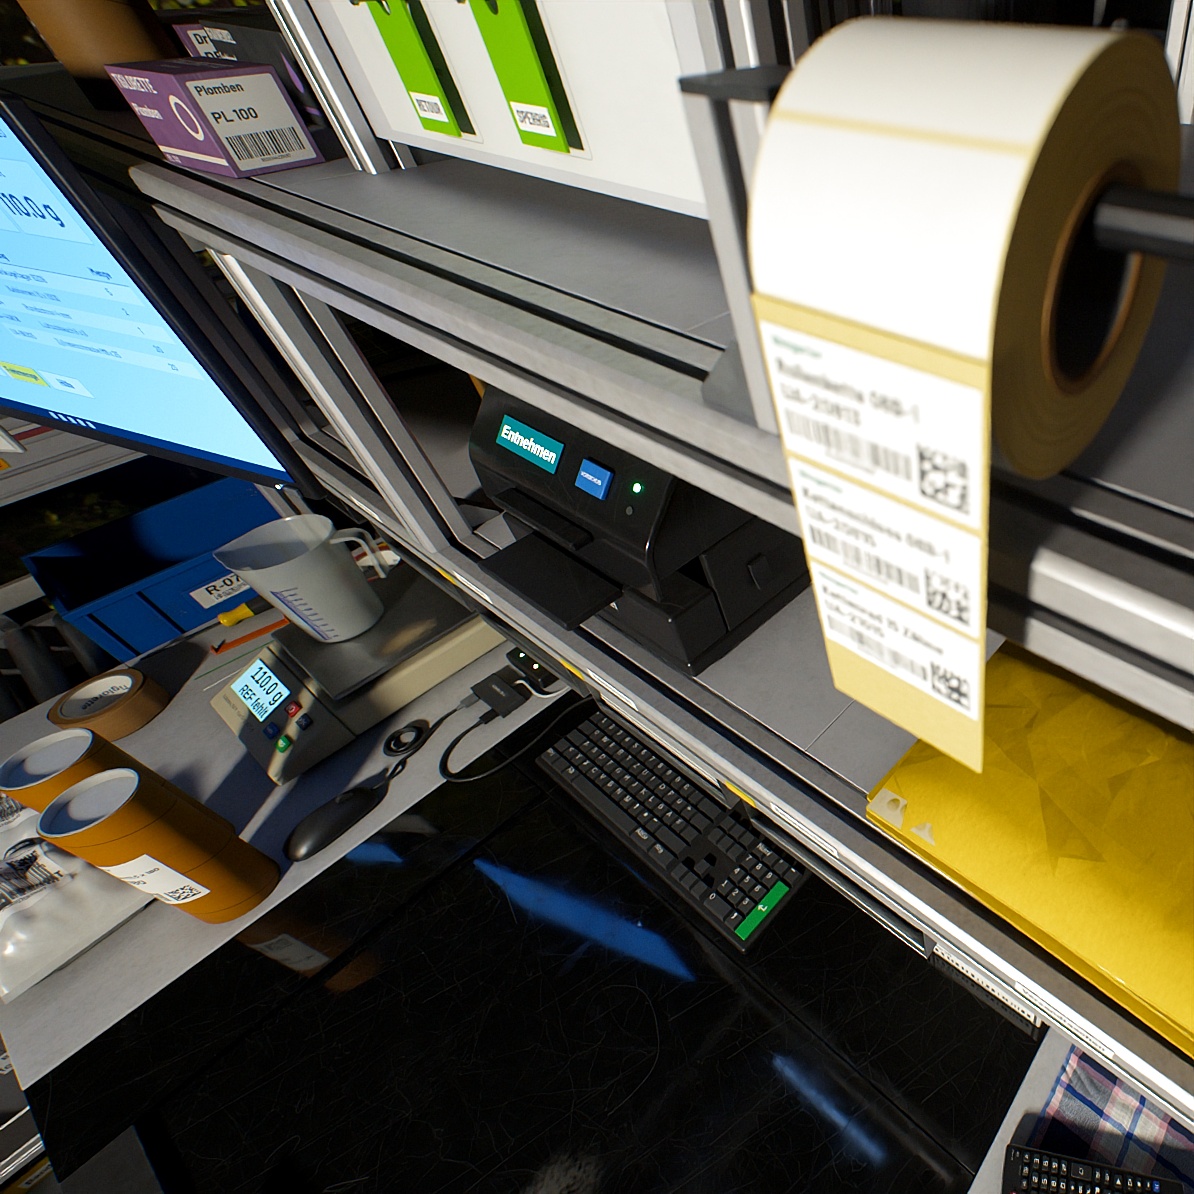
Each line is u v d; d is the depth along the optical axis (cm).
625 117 32.0
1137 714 45.4
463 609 110.8
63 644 154.3
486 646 113.0
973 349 12.2
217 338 71.0
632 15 28.4
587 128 33.9
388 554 127.4
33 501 149.4
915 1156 67.4
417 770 98.7
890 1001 77.3
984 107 11.4
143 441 66.8
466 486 72.5
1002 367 12.6
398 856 89.4
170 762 99.5
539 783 97.2
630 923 84.5
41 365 63.4
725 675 53.9
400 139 45.0
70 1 59.7
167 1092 71.0
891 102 12.2
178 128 45.7
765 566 54.1
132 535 149.9
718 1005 78.0
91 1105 70.2
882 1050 73.9
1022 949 39.2
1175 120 15.0
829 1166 66.9
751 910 82.6
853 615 19.9
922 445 14.1
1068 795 40.7
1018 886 38.3
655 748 61.2
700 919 83.7
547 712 106.2
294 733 97.8
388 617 109.4
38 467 111.2
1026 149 10.9
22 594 146.5
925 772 43.1
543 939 83.1
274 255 43.0
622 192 35.2
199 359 54.2
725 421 23.1
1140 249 13.5
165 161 50.1
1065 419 16.1
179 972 79.3
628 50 29.6
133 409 63.1
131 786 73.6
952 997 77.6
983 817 40.0
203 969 79.5
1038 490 20.0
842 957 80.6
